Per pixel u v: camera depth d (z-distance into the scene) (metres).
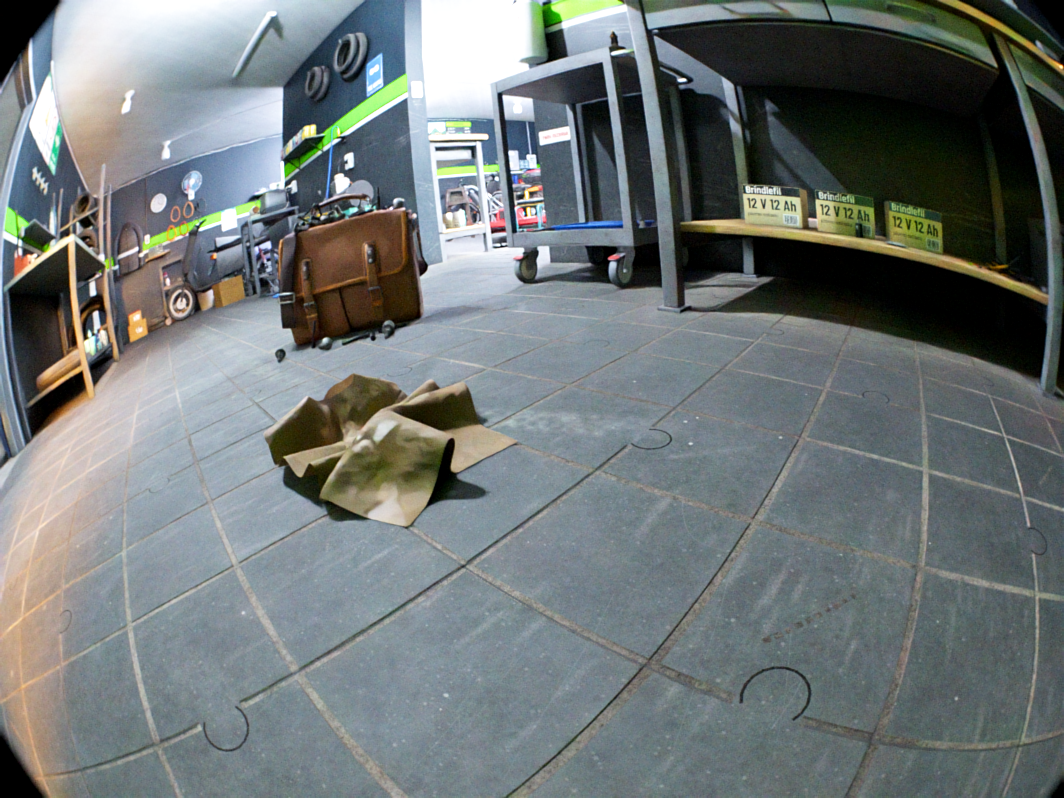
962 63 0.289
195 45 1.498
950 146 0.739
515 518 0.408
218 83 2.460
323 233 1.098
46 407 1.298
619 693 0.234
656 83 0.815
